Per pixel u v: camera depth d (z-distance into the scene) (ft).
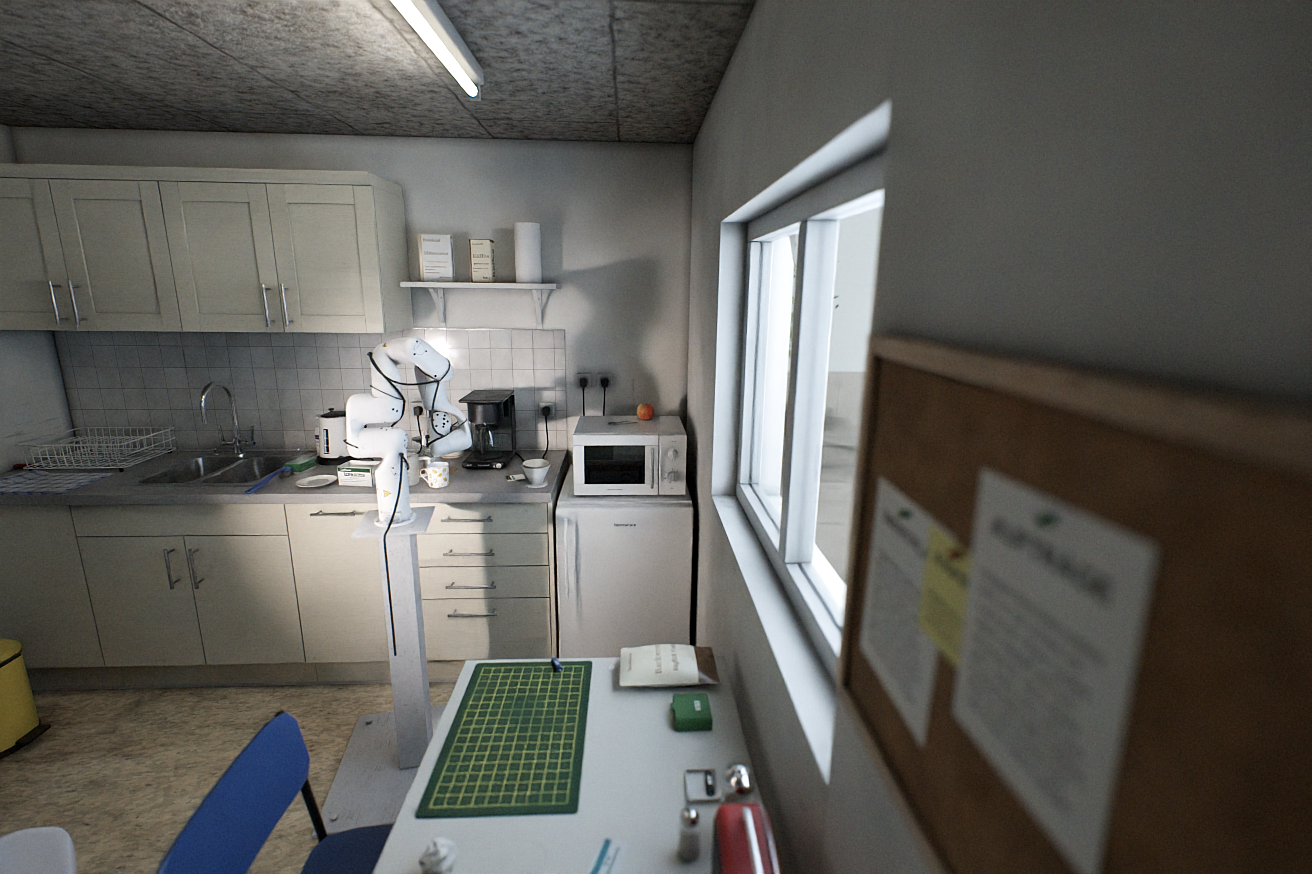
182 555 7.494
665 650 4.793
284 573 7.615
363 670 8.214
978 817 1.462
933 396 1.682
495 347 8.961
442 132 8.044
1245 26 0.878
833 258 4.022
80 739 7.184
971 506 1.494
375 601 7.764
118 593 7.564
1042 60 1.309
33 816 6.143
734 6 4.357
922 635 1.737
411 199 8.466
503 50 5.224
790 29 3.361
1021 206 1.378
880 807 2.143
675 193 8.625
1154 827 0.973
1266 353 0.848
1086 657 1.112
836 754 2.597
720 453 6.454
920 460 1.756
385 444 5.937
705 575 7.034
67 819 6.114
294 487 7.491
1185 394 0.896
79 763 6.826
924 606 1.724
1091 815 1.100
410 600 6.339
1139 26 1.060
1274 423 0.770
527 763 3.881
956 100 1.653
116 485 7.480
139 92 6.512
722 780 3.778
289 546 7.540
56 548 7.392
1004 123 1.441
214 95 6.583
